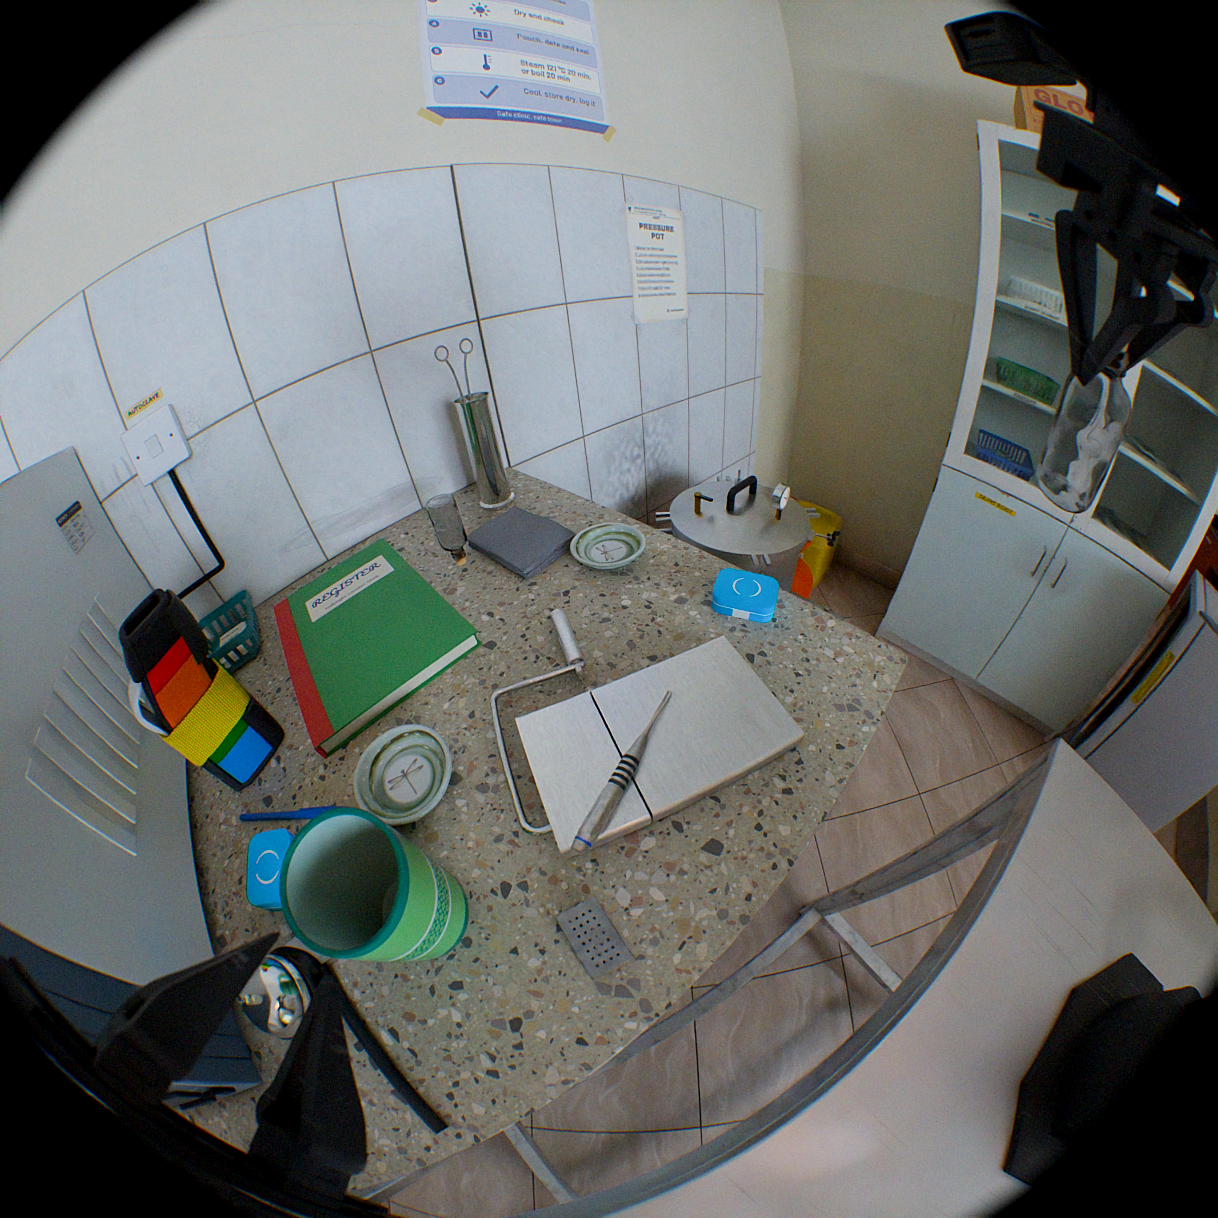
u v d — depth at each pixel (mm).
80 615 200
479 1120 118
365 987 186
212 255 259
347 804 302
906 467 1359
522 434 782
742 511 847
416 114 309
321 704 363
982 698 1175
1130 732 509
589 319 745
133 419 286
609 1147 405
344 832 203
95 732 170
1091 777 190
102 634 233
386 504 657
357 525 634
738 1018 649
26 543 124
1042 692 921
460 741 350
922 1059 100
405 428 618
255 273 322
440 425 660
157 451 317
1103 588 636
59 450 201
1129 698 523
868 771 1092
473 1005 185
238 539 487
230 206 235
